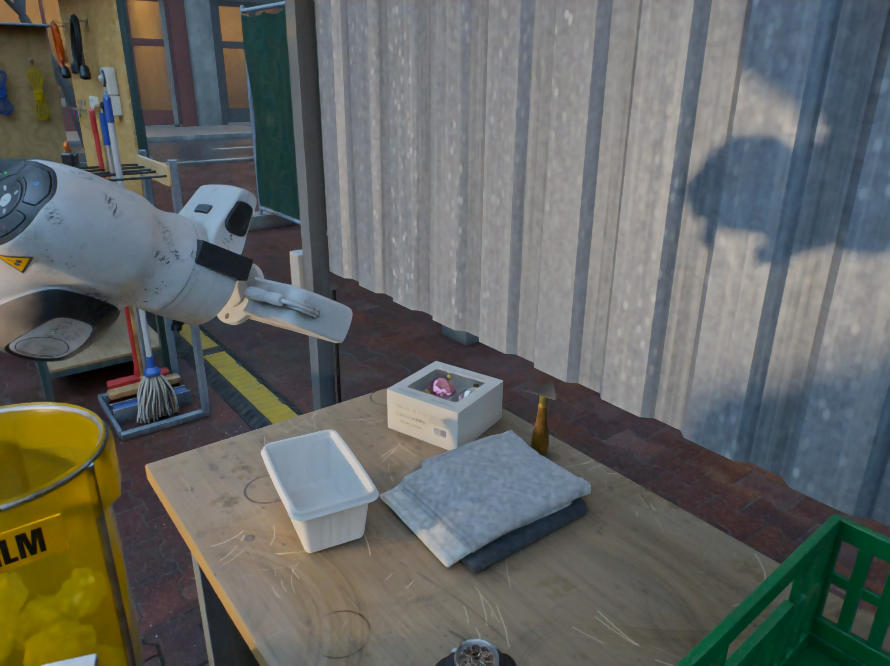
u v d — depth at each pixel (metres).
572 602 0.766
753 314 0.819
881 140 0.670
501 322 1.211
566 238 1.040
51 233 0.453
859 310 0.721
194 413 2.889
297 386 3.214
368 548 0.850
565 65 0.969
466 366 3.449
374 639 0.714
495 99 1.100
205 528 0.885
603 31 0.914
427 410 1.075
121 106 2.948
